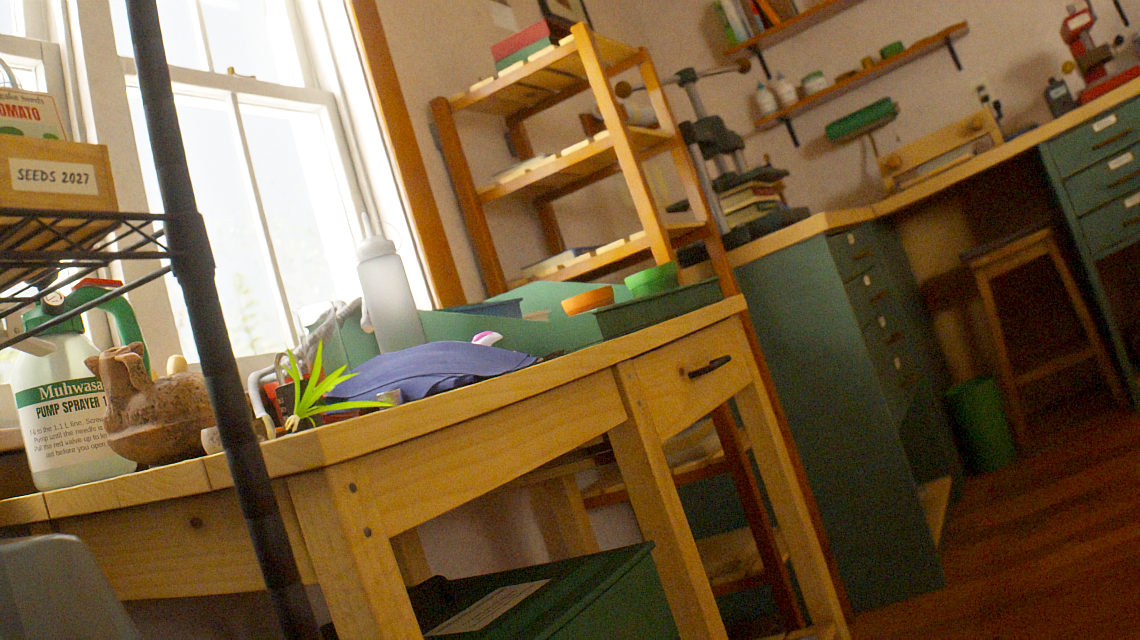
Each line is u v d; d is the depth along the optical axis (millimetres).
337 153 1813
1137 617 1093
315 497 607
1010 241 2544
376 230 1779
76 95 1282
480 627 755
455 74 2209
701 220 1997
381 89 1872
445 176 1964
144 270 1217
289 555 537
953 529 1980
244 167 1579
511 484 1140
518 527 1590
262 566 530
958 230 2981
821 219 1924
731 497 1913
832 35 3354
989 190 2950
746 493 1532
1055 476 1987
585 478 1861
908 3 3228
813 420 1860
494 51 2023
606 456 1085
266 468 564
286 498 633
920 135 3134
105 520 733
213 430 691
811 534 1348
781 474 1378
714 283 1499
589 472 1886
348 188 1788
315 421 771
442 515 1440
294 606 519
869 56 3178
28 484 863
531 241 2152
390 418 668
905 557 1696
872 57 3266
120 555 718
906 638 1469
